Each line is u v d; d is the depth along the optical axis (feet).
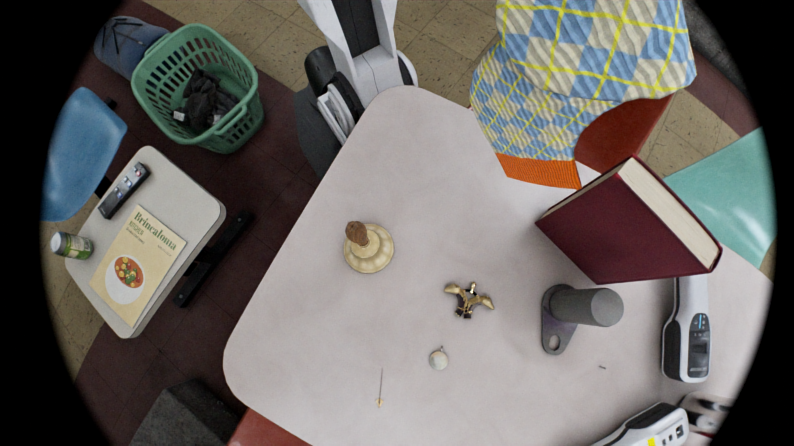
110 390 3.718
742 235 2.649
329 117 3.383
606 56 0.351
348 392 1.558
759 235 2.525
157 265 2.595
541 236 1.729
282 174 4.368
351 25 1.880
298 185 4.335
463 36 4.869
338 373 1.577
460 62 4.762
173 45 4.021
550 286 1.673
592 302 1.255
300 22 4.924
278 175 4.365
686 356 1.417
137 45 4.031
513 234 1.730
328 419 1.530
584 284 1.675
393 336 1.617
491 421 1.532
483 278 1.680
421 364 1.589
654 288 1.670
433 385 1.568
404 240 1.720
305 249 1.707
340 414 1.536
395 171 1.802
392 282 1.673
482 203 1.766
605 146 2.701
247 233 4.193
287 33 4.877
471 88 0.698
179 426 3.109
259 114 4.273
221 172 4.373
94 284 2.551
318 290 1.662
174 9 5.051
